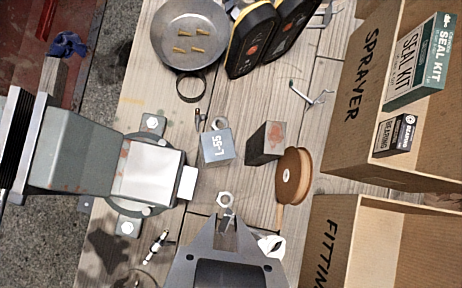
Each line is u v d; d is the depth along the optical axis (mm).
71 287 1210
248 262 164
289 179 354
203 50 417
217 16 411
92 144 287
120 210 406
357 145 327
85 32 1263
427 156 384
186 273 151
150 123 414
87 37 1261
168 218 424
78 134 270
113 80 1259
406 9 350
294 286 406
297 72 426
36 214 1241
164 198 298
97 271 426
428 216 358
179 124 433
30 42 1266
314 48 427
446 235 328
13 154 267
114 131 306
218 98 431
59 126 255
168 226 423
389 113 409
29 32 1264
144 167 301
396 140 349
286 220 413
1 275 1233
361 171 344
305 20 341
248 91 429
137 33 447
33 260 1228
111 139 304
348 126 359
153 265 421
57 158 255
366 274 396
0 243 1243
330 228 343
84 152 280
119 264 424
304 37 429
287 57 428
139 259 423
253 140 368
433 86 320
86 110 1258
